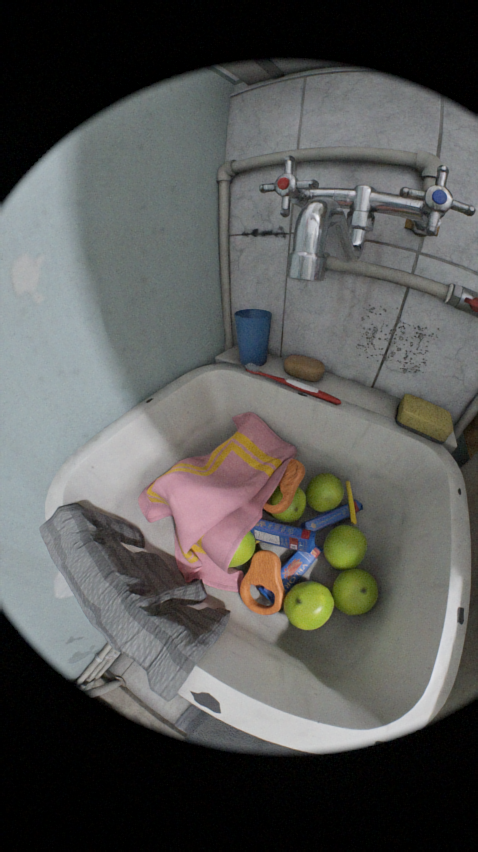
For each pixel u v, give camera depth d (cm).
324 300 31.1
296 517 28.5
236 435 35.9
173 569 22.2
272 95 10.3
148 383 30.9
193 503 23.4
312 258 9.0
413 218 13.8
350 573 21.3
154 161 13.1
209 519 23.5
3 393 10.4
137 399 29.8
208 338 40.5
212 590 21.7
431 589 13.1
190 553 21.8
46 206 6.7
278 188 14.0
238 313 34.5
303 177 19.8
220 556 21.3
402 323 27.3
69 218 9.8
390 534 27.1
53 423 17.3
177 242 24.1
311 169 18.6
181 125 11.2
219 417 41.7
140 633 7.7
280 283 32.7
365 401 32.5
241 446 34.4
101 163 8.3
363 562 26.3
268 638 16.6
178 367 36.0
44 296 11.9
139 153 10.8
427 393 31.3
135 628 7.8
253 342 34.2
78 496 16.8
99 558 11.1
